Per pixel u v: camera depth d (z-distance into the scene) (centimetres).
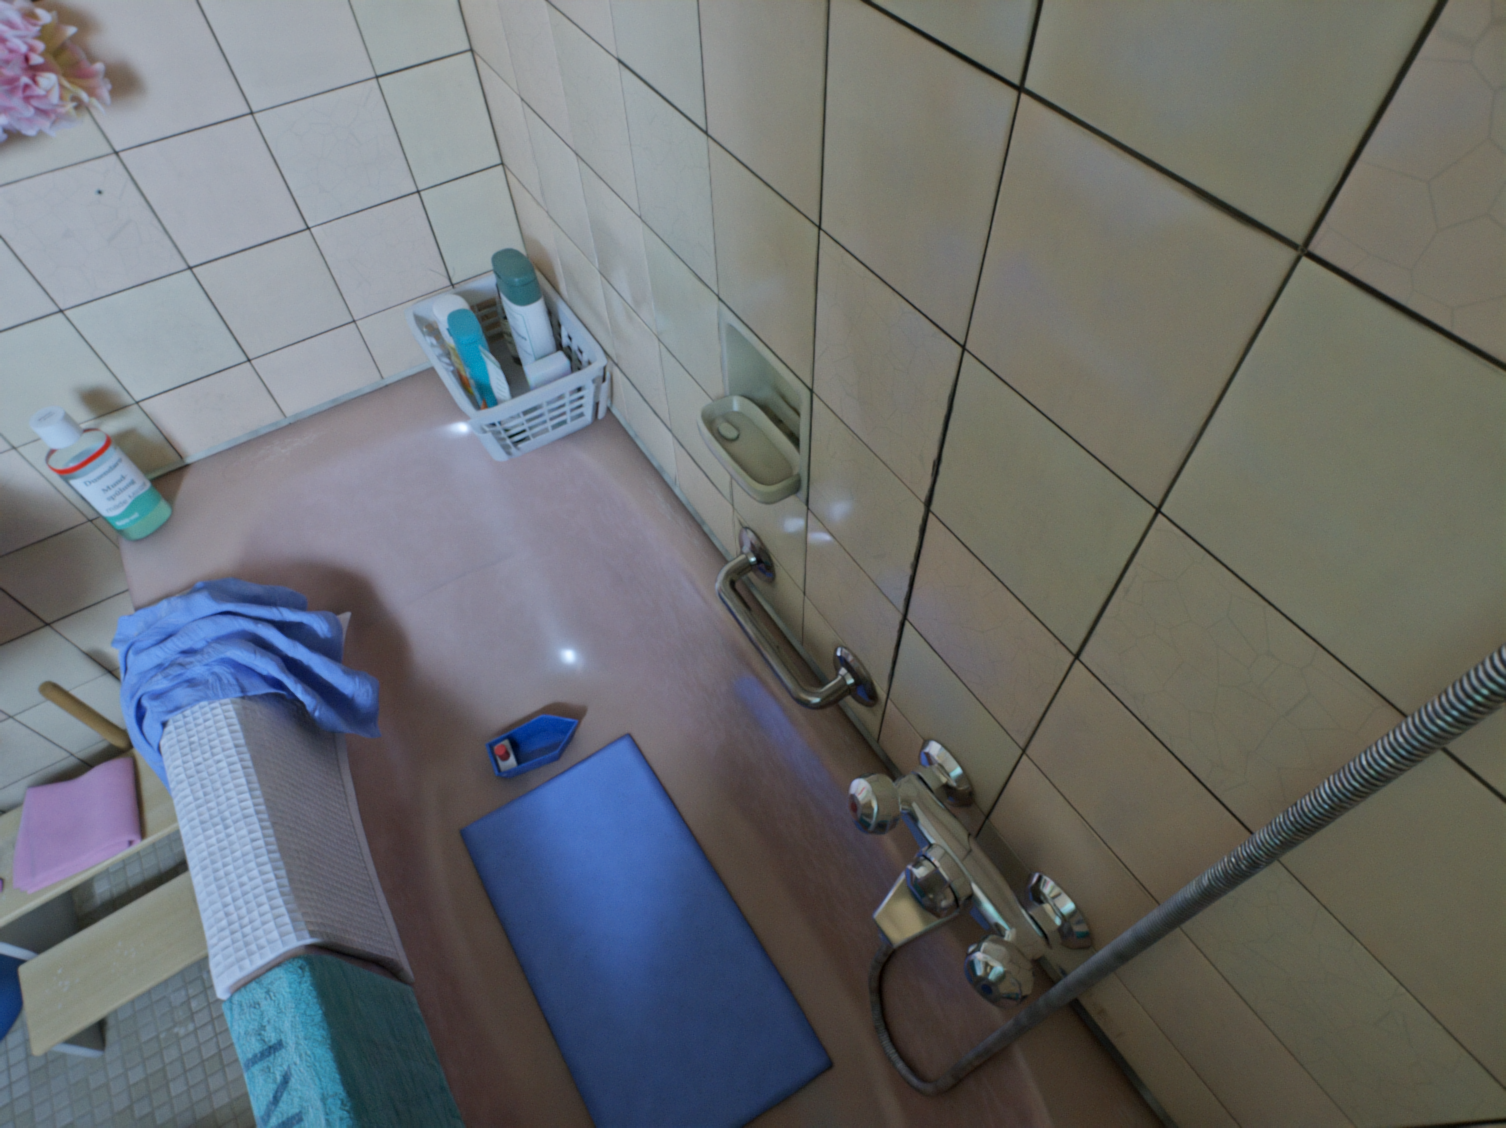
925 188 48.8
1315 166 30.6
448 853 133.2
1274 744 45.3
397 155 115.2
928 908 76.4
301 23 99.7
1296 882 48.8
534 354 126.6
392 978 104.8
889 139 49.6
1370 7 27.1
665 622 131.9
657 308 95.8
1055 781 67.3
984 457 55.8
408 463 132.8
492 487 138.4
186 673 105.4
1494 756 35.0
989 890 75.8
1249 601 42.3
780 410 89.1
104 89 89.5
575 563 143.2
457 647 143.1
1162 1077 74.9
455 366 131.7
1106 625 52.8
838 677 93.9
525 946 124.7
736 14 57.0
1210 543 42.8
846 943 119.4
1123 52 34.9
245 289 116.4
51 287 104.1
